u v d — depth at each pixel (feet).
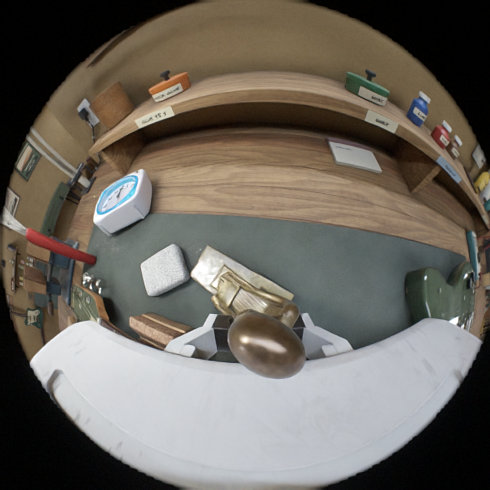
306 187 0.697
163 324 0.474
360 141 0.783
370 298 0.495
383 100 0.279
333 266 0.554
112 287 0.630
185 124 0.942
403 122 0.285
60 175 2.519
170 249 0.568
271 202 0.689
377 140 0.737
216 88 0.404
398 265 0.510
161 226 0.691
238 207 0.699
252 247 0.611
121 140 0.753
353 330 0.470
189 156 0.859
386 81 0.246
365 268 0.533
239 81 0.415
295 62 0.399
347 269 0.543
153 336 0.396
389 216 0.607
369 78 0.235
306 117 0.793
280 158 0.767
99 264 0.687
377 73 0.231
